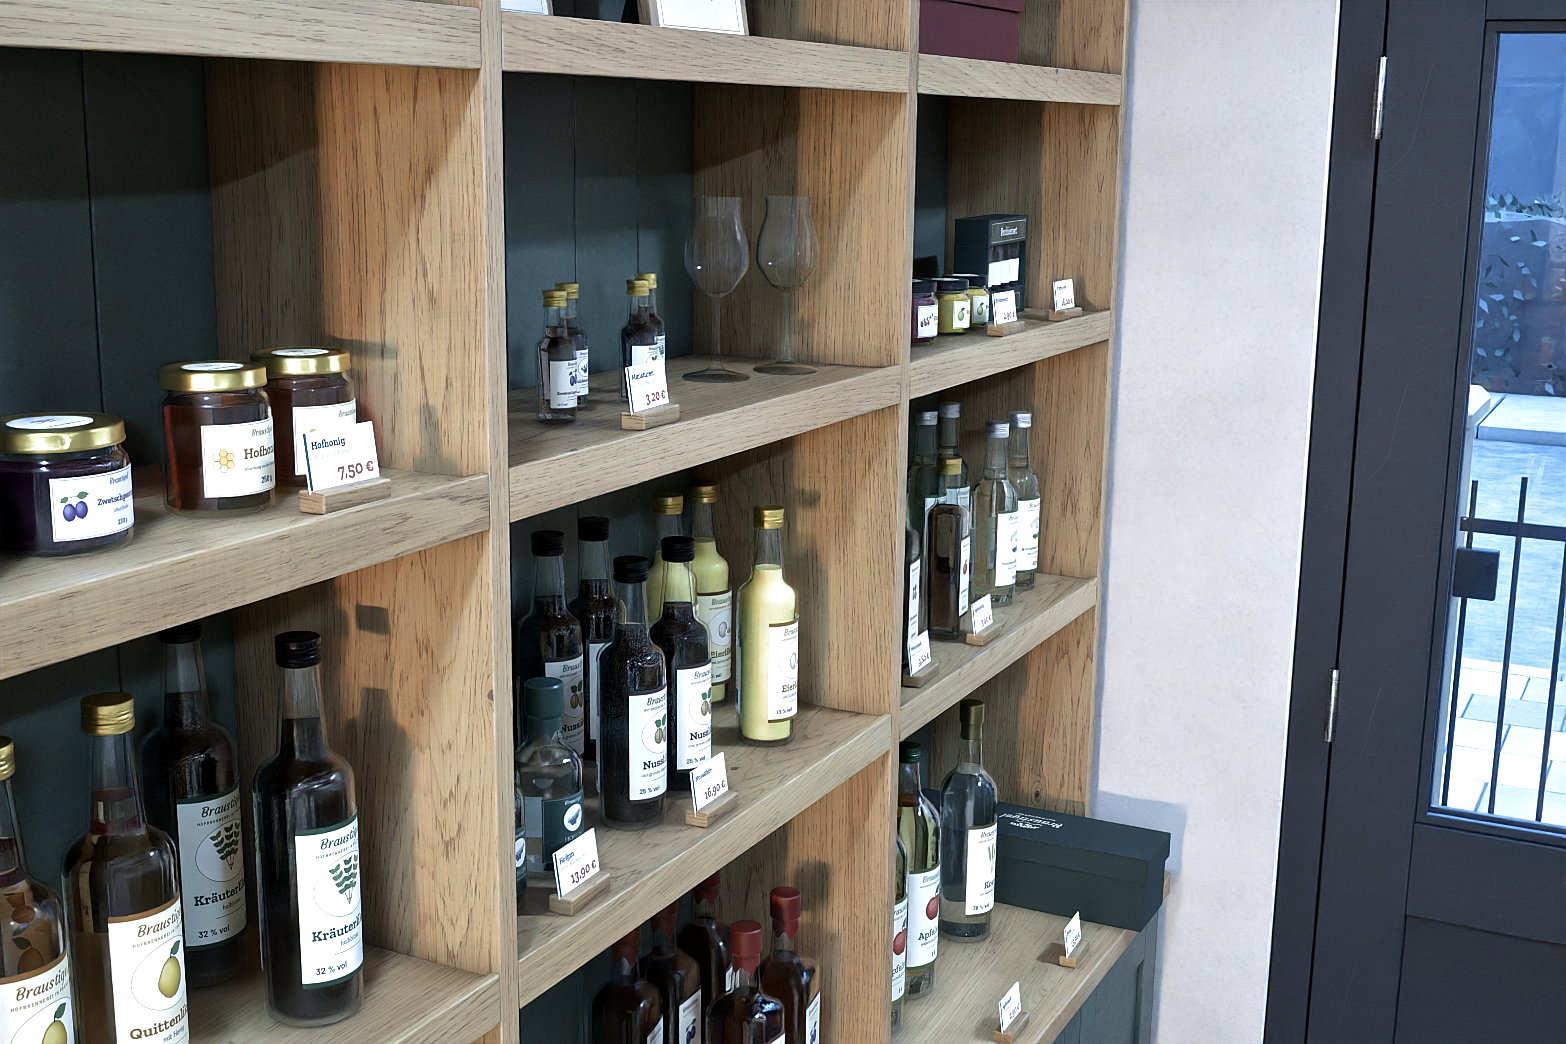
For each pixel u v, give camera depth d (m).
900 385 1.827
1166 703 2.571
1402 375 2.345
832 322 1.849
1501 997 2.445
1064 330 2.257
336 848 1.211
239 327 1.308
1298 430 2.418
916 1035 2.086
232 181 1.286
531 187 1.639
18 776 1.200
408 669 1.293
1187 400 2.479
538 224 1.655
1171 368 2.481
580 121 1.696
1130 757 2.610
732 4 1.658
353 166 1.235
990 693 2.597
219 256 1.304
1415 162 2.291
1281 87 2.349
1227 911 2.585
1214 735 2.547
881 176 1.796
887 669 1.892
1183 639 2.543
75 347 1.204
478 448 1.229
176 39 0.944
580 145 1.700
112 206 1.218
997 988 2.203
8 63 1.132
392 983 1.296
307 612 1.327
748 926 1.781
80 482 0.986
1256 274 2.407
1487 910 2.417
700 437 1.478
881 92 1.780
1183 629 2.540
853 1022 1.989
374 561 1.132
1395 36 2.274
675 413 1.475
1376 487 2.385
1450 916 2.441
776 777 1.720
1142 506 2.535
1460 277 2.291
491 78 1.183
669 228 1.857
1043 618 2.305
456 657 1.271
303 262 1.270
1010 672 2.577
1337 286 2.364
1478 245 2.283
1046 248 2.441
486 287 1.204
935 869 2.149
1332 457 2.406
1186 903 2.611
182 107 1.263
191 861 1.259
